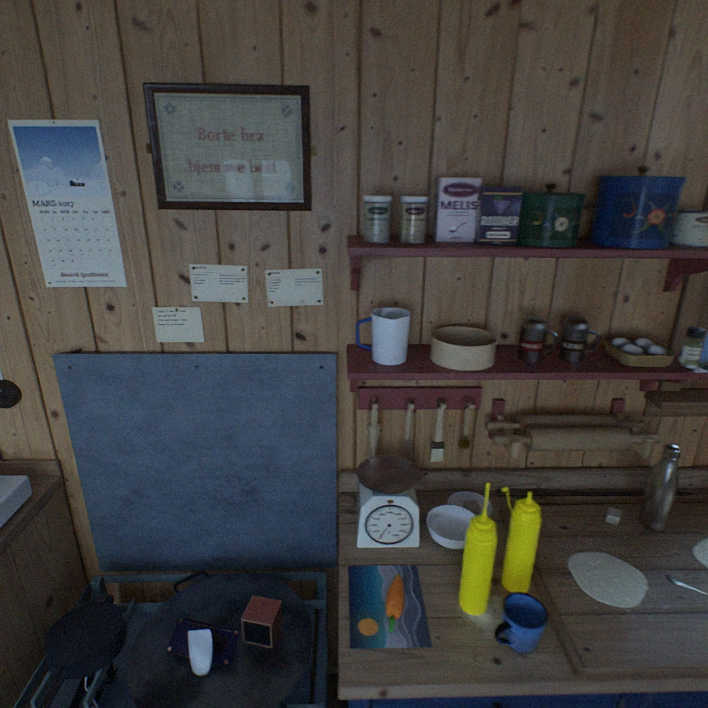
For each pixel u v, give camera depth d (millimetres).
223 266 1289
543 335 1245
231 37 1109
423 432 1490
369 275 1313
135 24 1094
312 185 1227
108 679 1327
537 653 1023
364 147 1203
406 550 1293
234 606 1374
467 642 1044
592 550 1271
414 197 1108
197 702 1128
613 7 1112
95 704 1198
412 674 977
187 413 1406
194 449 1449
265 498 1518
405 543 1296
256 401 1400
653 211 1079
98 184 1207
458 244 1137
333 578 1680
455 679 968
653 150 1226
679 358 1243
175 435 1430
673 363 1268
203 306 1327
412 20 1108
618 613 1093
